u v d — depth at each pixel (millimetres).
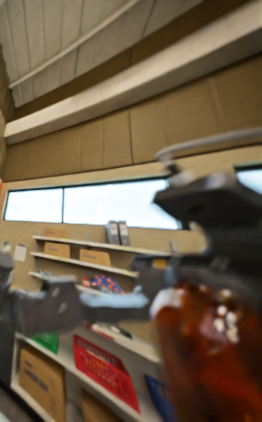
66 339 1850
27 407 1580
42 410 1513
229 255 163
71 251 2168
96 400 1563
